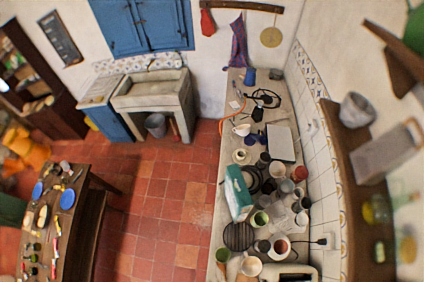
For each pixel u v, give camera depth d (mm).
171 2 854
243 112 1193
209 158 2079
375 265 279
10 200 1622
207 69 1560
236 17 983
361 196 352
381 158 282
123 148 2222
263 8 848
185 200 1895
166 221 1815
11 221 1602
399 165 252
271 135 1045
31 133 2685
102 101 1438
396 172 322
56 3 647
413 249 186
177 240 1733
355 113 371
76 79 1632
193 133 2237
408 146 200
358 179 366
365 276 273
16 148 1675
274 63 1353
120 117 1779
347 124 435
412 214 250
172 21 1019
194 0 867
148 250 1701
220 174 1013
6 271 1505
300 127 1089
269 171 951
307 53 869
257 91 1202
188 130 1967
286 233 855
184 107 1641
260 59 1346
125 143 2253
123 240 1748
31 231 1037
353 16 355
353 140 421
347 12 378
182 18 1006
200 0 854
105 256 1678
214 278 797
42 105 1595
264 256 823
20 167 1974
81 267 1222
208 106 2109
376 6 219
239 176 673
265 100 1129
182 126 1840
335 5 433
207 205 1861
